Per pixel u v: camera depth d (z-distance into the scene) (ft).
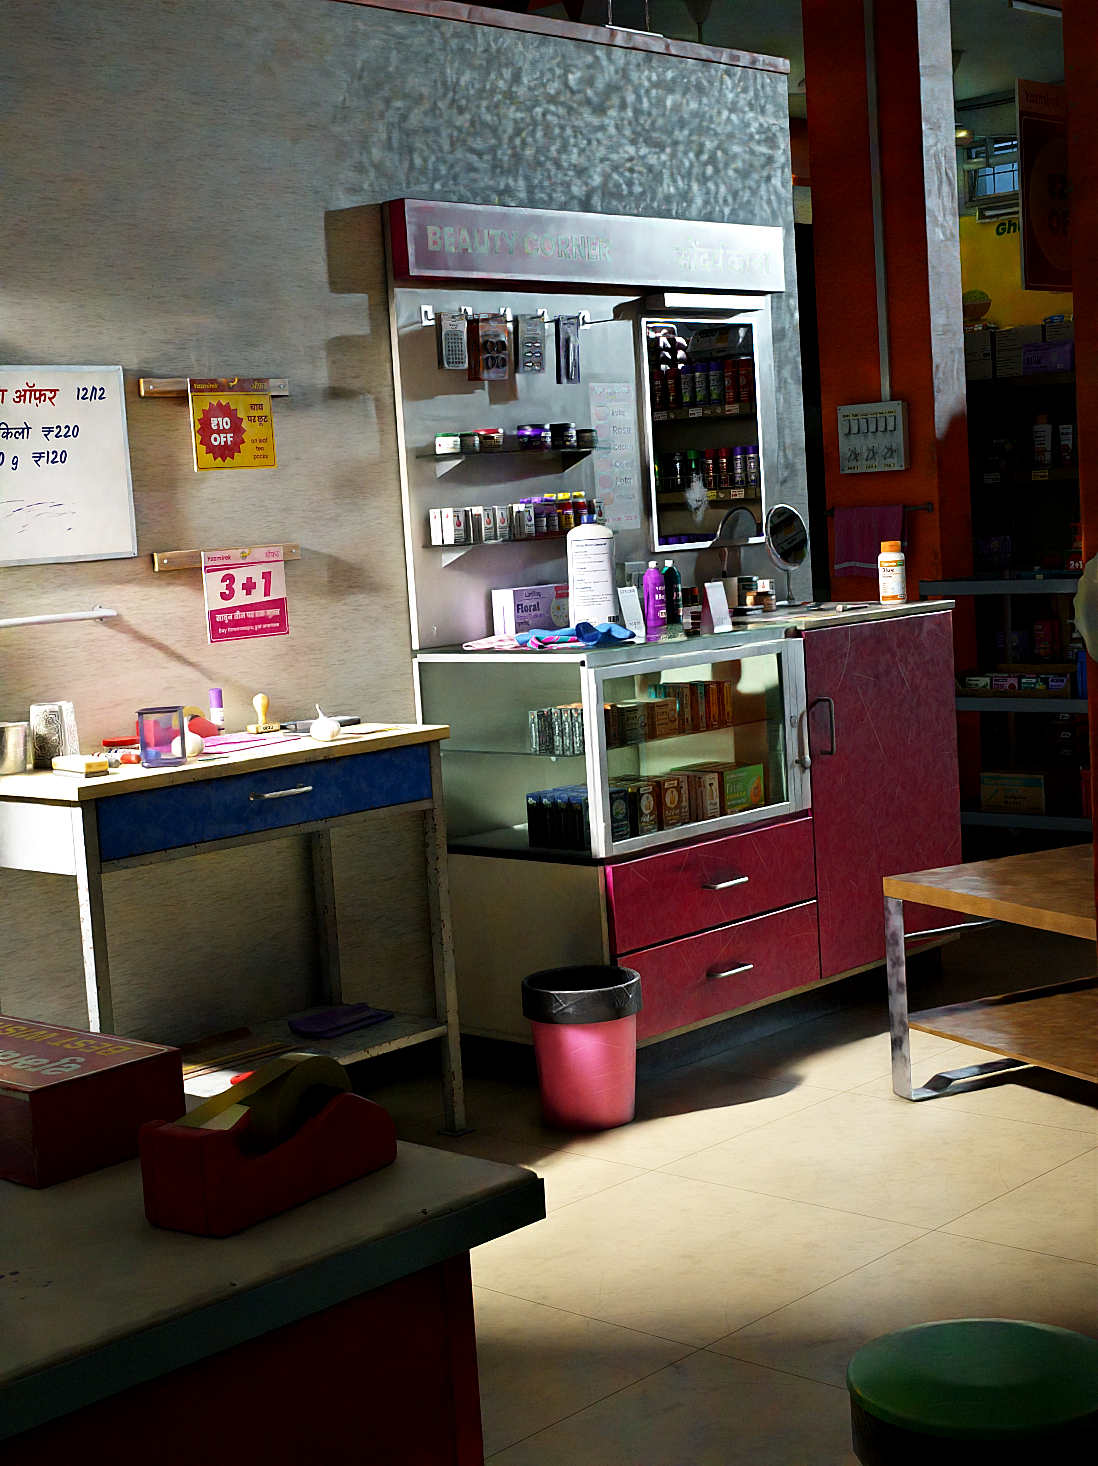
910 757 16.934
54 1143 4.160
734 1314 10.682
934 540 23.534
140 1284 3.583
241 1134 4.033
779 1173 12.834
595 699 14.250
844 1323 10.479
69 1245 3.802
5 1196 4.107
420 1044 15.561
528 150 16.132
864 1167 12.846
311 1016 14.080
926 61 23.073
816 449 24.819
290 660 14.598
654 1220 12.142
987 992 16.996
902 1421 6.710
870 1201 12.232
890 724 16.725
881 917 16.702
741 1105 14.303
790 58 35.617
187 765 12.488
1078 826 21.607
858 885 16.471
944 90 23.333
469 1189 3.973
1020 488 26.988
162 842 12.280
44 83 13.093
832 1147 13.273
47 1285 3.601
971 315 40.958
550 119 16.295
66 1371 3.300
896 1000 14.121
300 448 14.614
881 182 23.434
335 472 14.844
